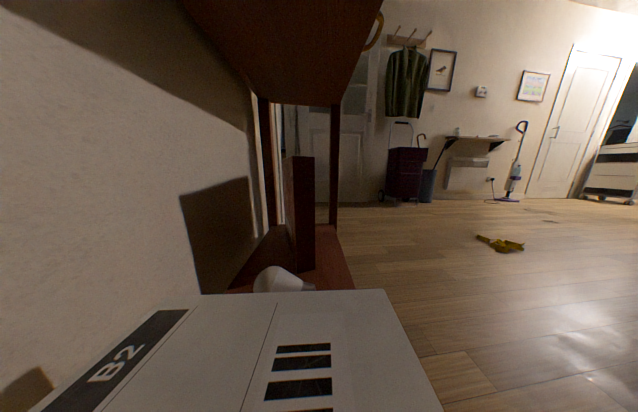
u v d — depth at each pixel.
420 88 1.730
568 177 2.452
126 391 0.075
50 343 0.115
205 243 0.280
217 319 0.112
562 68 2.005
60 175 0.120
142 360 0.087
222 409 0.070
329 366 0.087
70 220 0.125
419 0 1.605
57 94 0.119
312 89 0.418
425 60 1.643
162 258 0.200
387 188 1.811
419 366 0.088
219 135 0.325
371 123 1.693
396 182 1.649
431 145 2.005
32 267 0.108
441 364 0.334
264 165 0.531
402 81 1.661
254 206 0.513
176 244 0.221
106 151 0.147
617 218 1.474
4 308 0.098
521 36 1.836
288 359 0.089
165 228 0.204
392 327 0.109
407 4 1.599
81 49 0.132
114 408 0.070
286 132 1.656
